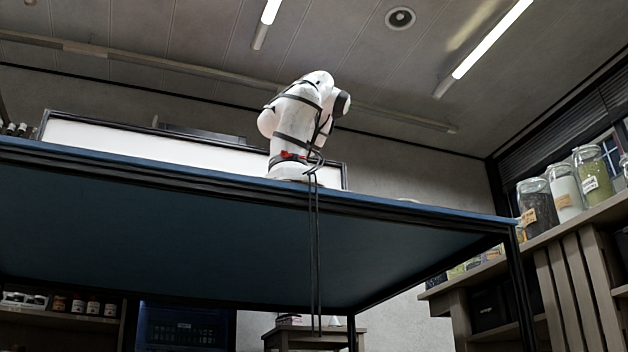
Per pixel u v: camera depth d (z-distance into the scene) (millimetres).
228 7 2747
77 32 2828
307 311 2304
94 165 993
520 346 1848
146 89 3405
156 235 1409
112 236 1412
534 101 3665
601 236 1274
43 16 2675
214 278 1836
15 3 2554
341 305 2322
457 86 3491
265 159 2691
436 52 3155
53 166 947
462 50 3136
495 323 1650
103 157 993
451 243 1553
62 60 3048
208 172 1083
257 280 1871
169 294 2066
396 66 3281
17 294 2080
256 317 2928
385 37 3022
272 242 1483
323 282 1922
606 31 2931
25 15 2649
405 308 3383
